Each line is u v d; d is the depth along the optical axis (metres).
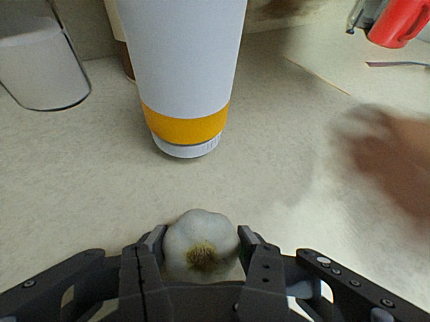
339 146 0.224
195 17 0.085
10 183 0.162
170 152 0.166
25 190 0.159
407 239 0.164
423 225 0.173
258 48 0.364
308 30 0.447
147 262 0.072
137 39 0.097
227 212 0.164
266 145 0.215
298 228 0.161
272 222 0.162
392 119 0.266
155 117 0.137
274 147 0.214
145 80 0.116
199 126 0.139
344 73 0.335
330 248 0.153
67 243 0.139
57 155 0.182
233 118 0.237
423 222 0.175
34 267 0.128
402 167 0.213
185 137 0.145
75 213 0.152
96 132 0.204
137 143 0.200
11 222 0.144
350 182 0.194
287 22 0.432
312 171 0.198
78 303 0.082
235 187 0.179
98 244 0.140
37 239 0.139
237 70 0.308
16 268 0.127
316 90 0.293
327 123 0.248
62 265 0.078
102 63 0.285
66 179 0.168
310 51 0.377
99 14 0.255
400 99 0.299
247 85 0.284
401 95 0.307
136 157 0.189
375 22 0.428
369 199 0.184
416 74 0.358
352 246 0.156
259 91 0.278
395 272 0.147
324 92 0.292
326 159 0.210
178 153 0.165
